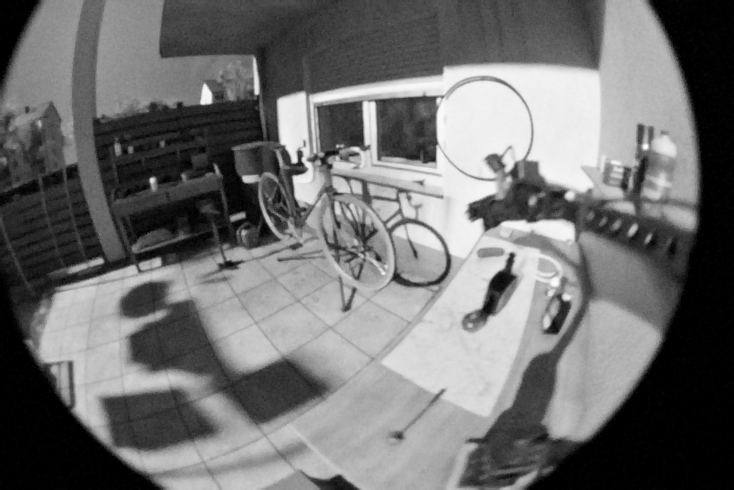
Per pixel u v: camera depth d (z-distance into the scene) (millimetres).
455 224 1555
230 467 391
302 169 1589
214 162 2900
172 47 2016
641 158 210
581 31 601
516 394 285
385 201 2001
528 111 994
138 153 2008
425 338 538
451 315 604
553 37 751
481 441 204
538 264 734
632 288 218
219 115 2824
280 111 2926
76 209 1534
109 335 938
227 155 3019
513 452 94
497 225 429
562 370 278
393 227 2001
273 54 2768
